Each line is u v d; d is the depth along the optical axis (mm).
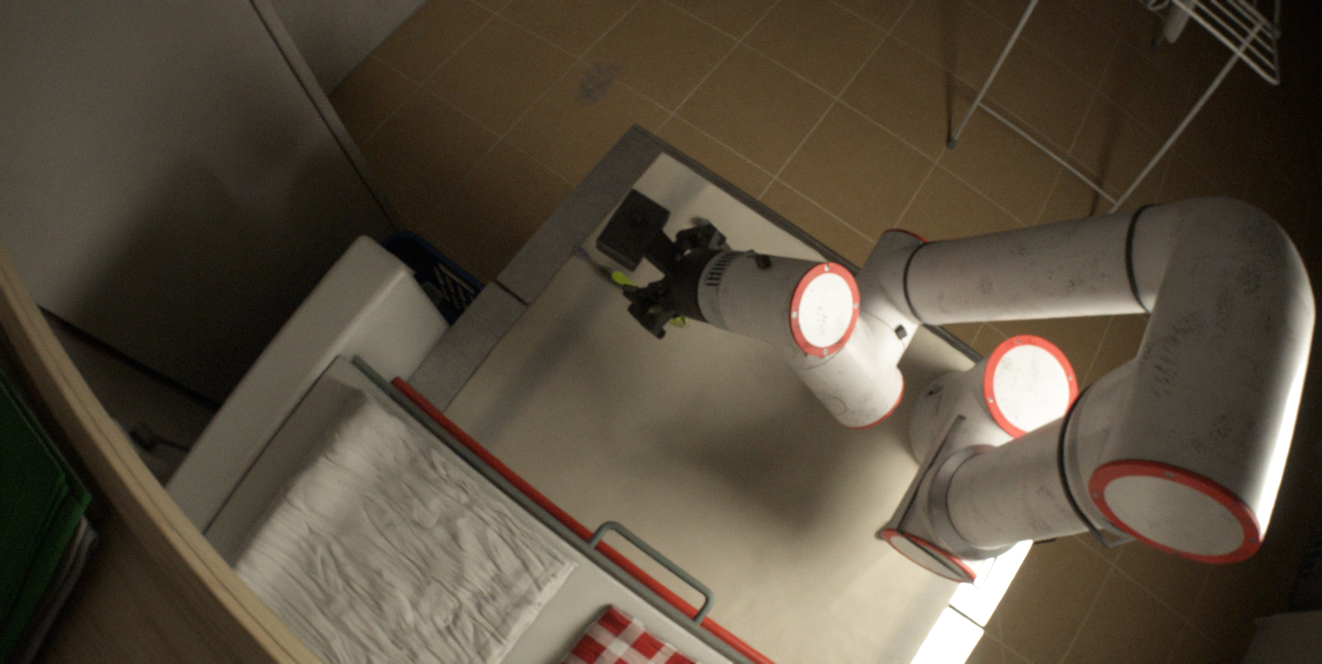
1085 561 1664
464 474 736
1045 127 2073
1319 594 1417
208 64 995
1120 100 2120
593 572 708
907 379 964
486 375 966
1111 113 2101
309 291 1612
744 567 890
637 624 682
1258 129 2115
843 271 645
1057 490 468
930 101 2091
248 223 1303
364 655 667
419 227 1961
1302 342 318
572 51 2142
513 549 705
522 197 1985
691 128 2052
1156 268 437
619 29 2168
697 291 747
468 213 1972
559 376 967
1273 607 1580
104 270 1022
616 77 2109
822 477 924
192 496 719
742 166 2013
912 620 863
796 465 930
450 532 710
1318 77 2238
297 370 766
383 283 799
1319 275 1925
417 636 675
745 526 906
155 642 224
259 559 674
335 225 1560
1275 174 2053
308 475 700
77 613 225
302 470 703
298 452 743
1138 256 450
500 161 2022
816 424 947
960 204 1981
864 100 2087
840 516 908
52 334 280
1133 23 2243
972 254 611
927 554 716
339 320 785
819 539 900
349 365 774
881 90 2100
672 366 970
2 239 788
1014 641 1607
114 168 935
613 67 2121
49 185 830
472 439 905
